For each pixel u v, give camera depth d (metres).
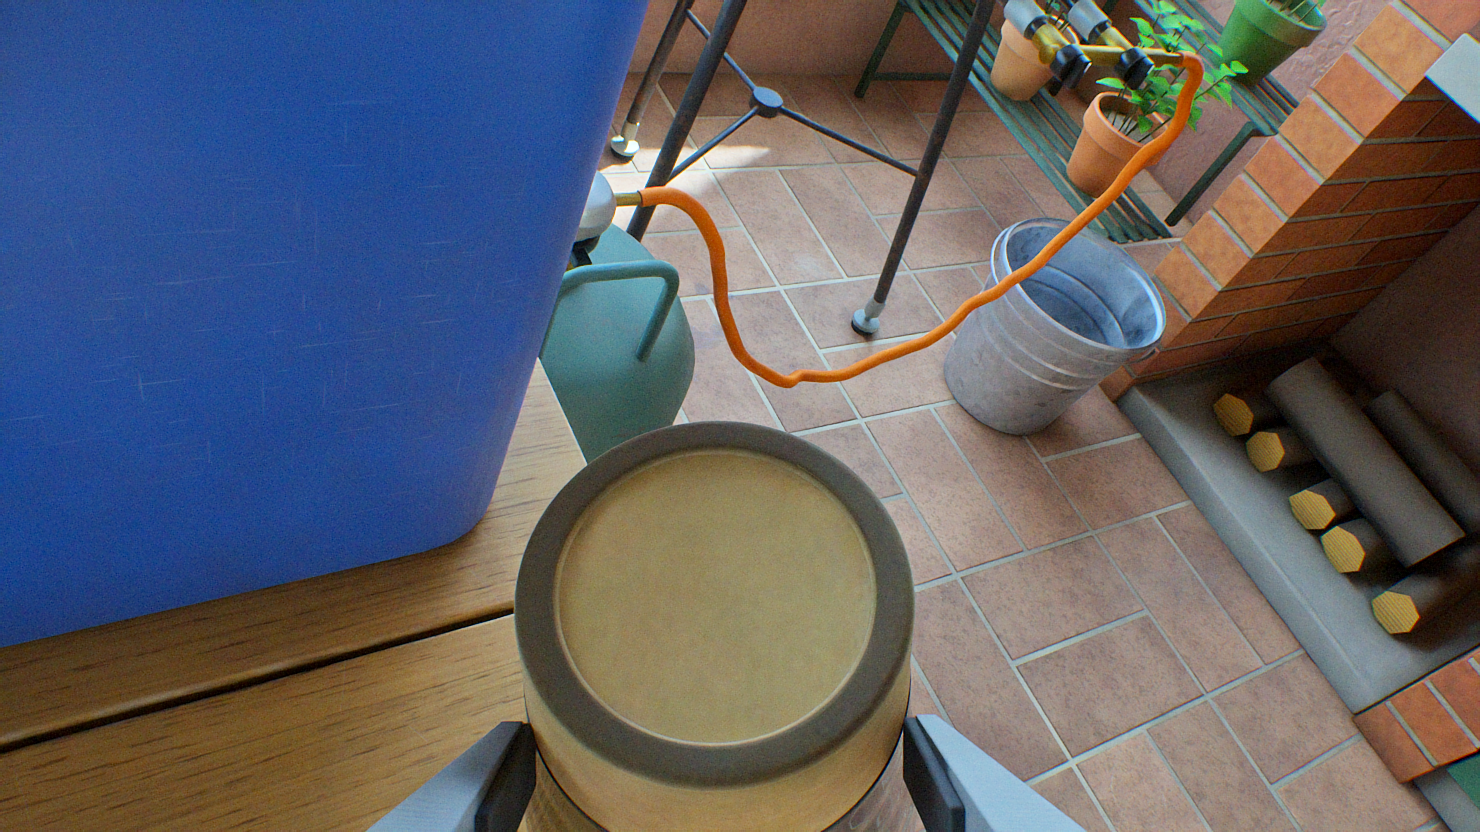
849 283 1.804
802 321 1.706
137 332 0.247
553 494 0.437
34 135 0.196
